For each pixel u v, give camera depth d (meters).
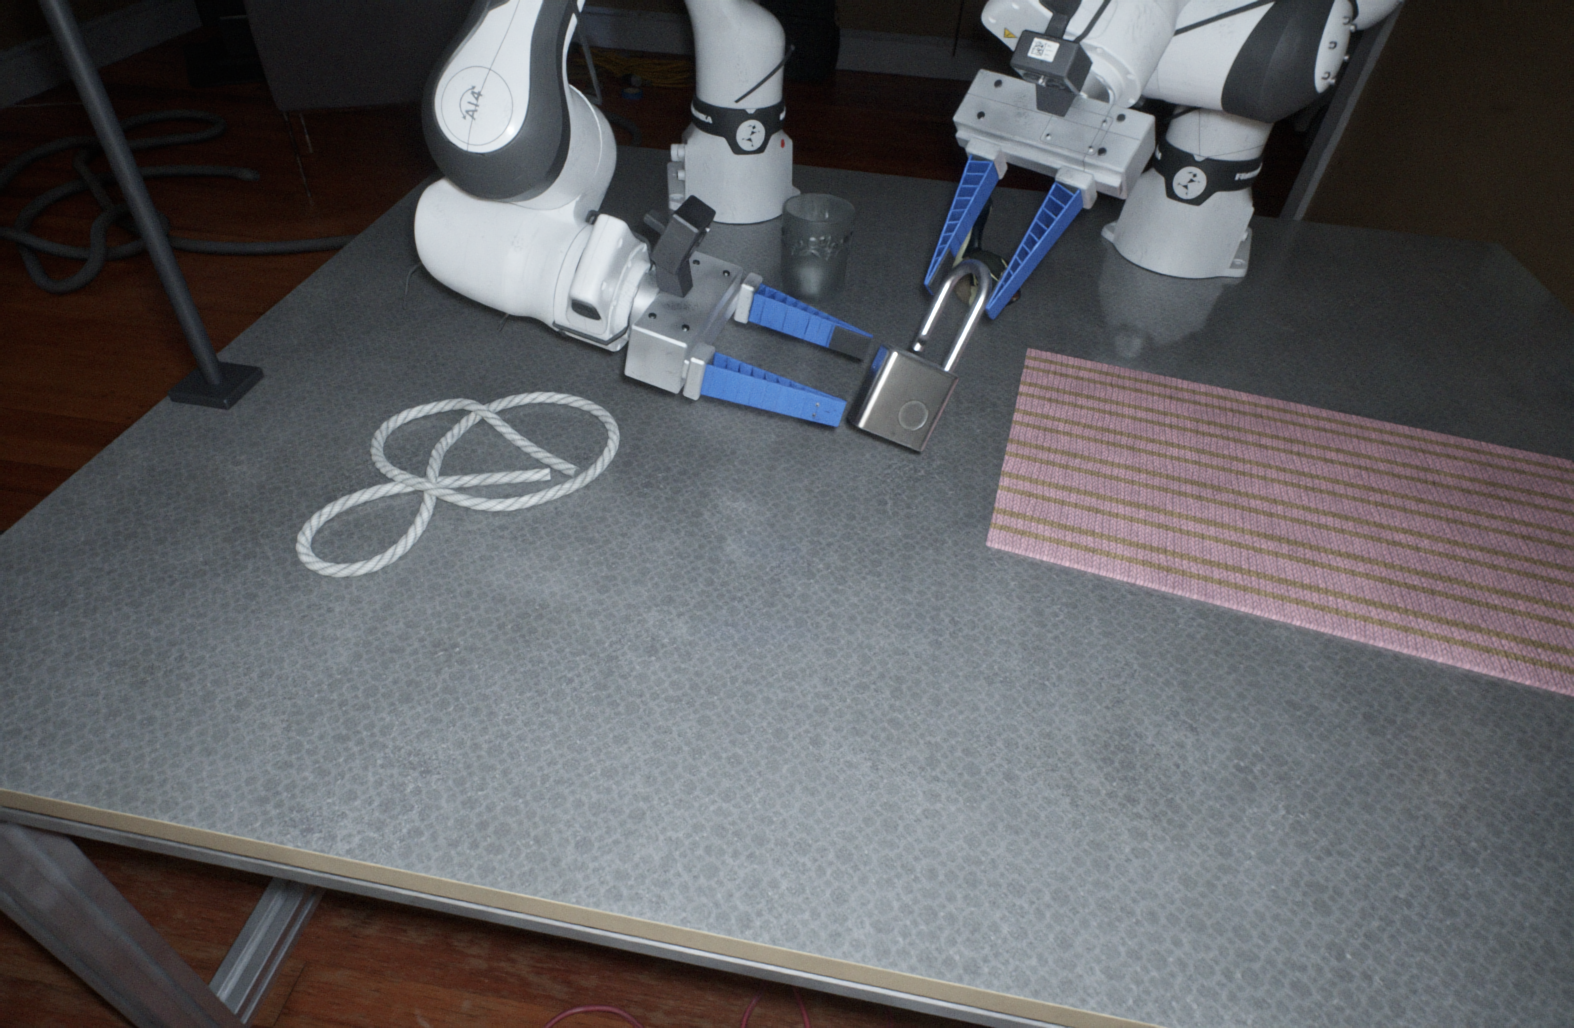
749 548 0.725
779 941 0.495
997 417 0.876
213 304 2.598
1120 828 0.553
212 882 1.349
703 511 0.756
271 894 1.114
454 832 0.535
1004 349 0.972
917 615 0.678
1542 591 0.718
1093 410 0.884
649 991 1.258
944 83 4.466
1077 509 0.771
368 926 1.310
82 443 2.106
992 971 0.487
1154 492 0.792
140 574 0.679
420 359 0.912
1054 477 0.802
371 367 0.898
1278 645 0.670
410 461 0.790
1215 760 0.592
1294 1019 0.475
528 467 0.790
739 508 0.761
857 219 1.208
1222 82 0.679
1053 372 0.933
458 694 0.608
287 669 0.619
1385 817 0.566
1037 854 0.538
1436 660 0.664
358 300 0.995
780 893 0.515
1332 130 2.485
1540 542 0.763
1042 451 0.830
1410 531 0.767
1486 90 1.906
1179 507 0.778
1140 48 0.630
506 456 0.801
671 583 0.693
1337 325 1.042
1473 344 1.022
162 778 0.554
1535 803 0.578
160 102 3.820
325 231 2.974
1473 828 0.563
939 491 0.788
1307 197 2.605
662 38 4.617
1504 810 0.573
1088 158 0.637
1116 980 0.486
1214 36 0.667
